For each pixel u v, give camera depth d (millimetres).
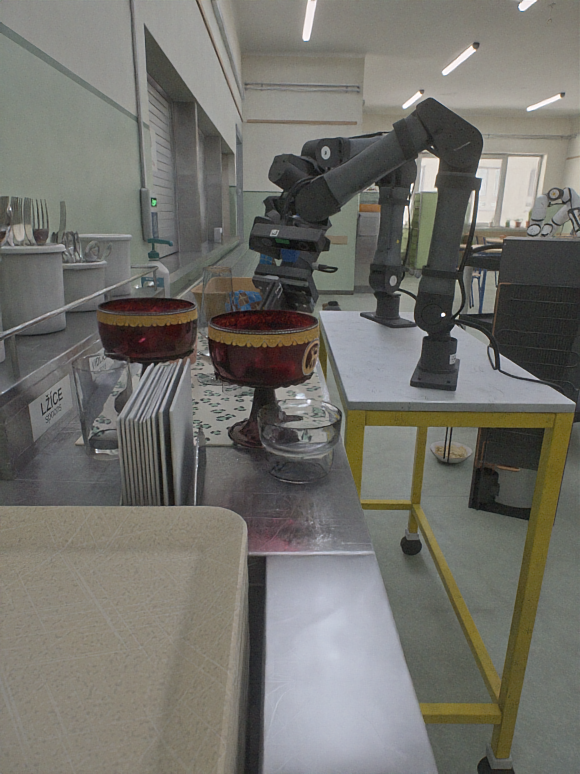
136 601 335
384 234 1360
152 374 539
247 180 7318
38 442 617
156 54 2258
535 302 1827
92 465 593
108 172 1502
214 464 600
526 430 1955
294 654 342
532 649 1438
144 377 516
